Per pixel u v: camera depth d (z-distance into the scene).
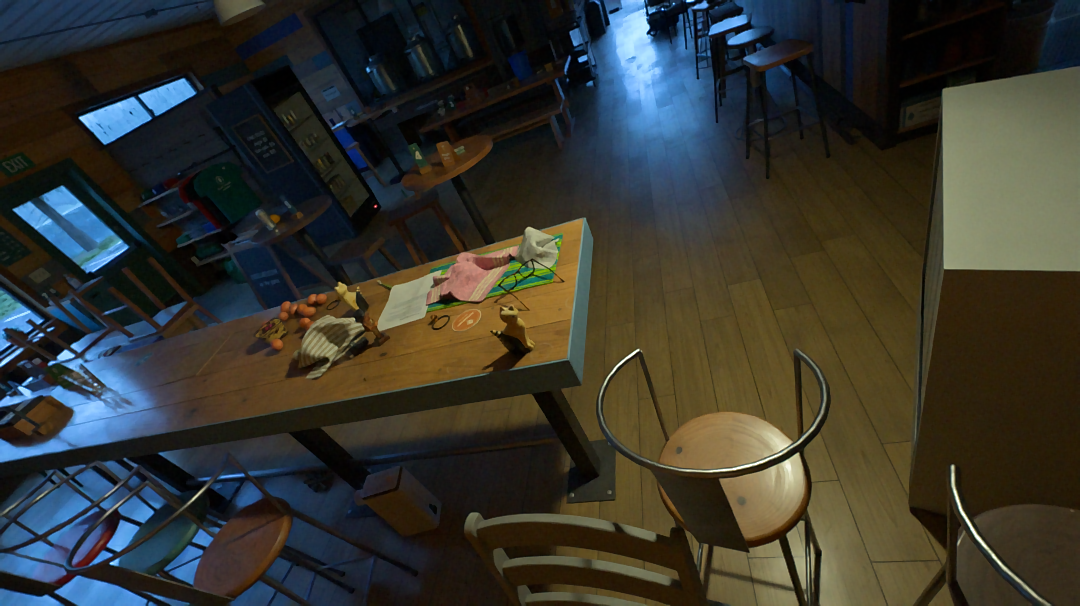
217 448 3.410
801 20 3.988
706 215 3.247
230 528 1.557
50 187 5.491
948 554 0.737
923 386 1.438
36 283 5.077
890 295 2.151
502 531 0.895
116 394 2.102
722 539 0.921
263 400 1.534
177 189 5.787
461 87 7.428
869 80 2.974
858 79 3.133
